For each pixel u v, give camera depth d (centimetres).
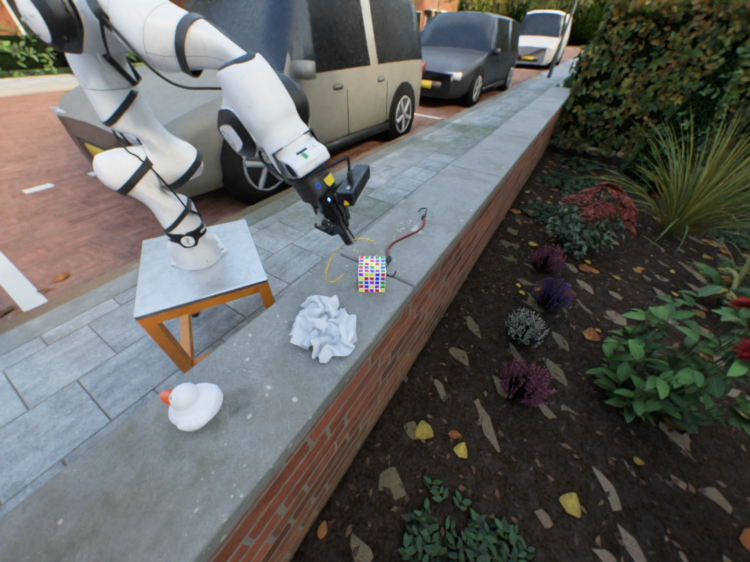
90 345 124.6
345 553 78.2
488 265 176.4
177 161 77.9
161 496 37.5
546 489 90.6
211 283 92.9
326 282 69.9
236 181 214.6
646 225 221.5
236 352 54.3
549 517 85.5
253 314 140.7
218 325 135.0
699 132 228.5
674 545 81.4
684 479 93.9
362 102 301.4
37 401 105.7
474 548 78.3
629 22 260.1
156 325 86.4
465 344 131.7
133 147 74.7
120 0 44.3
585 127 318.4
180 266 97.6
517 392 108.0
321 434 59.8
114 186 74.1
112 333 129.6
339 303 64.7
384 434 101.5
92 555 33.1
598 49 278.4
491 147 155.7
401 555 78.1
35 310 138.7
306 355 54.3
